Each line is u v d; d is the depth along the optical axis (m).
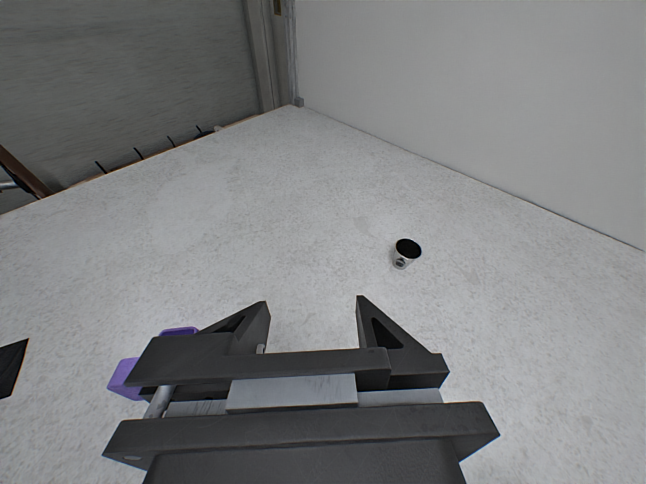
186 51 0.992
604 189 0.476
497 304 0.399
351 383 0.069
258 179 0.586
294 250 0.452
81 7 0.729
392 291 0.406
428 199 0.567
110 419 0.280
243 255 0.439
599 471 0.271
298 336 0.351
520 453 0.278
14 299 0.367
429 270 0.437
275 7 1.007
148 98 0.980
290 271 0.422
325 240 0.471
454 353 0.346
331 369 0.070
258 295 0.389
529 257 0.467
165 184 0.557
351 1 0.573
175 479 0.055
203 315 0.364
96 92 0.854
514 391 0.318
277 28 1.056
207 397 0.081
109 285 0.389
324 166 0.635
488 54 0.470
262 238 0.467
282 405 0.065
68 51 0.756
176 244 0.448
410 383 0.096
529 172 0.542
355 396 0.066
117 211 0.495
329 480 0.053
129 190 0.538
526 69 0.448
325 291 0.400
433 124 0.617
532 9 0.402
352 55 0.649
